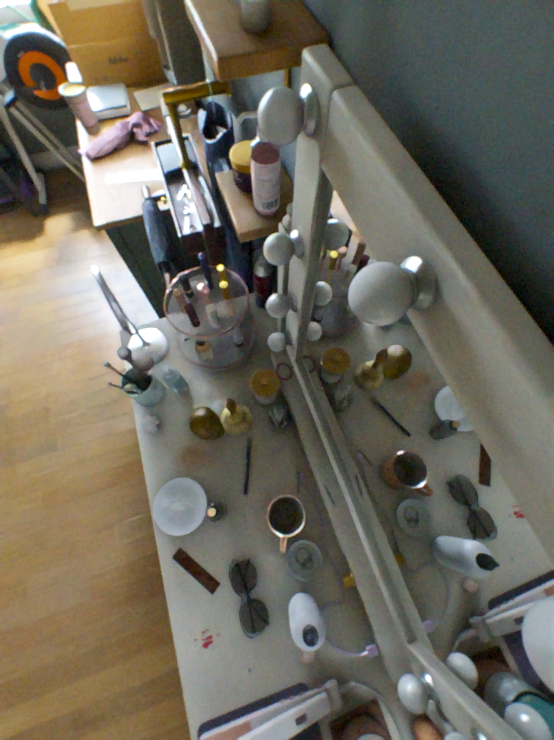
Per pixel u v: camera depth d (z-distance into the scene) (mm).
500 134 216
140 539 1419
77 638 1286
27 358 1758
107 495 1489
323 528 748
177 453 814
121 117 1369
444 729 485
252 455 811
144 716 1196
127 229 1215
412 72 270
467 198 255
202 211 763
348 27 330
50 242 2071
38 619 1310
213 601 695
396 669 614
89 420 1624
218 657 658
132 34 1306
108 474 1525
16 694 1221
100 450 1567
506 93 205
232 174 623
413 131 288
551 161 192
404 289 213
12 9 1613
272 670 650
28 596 1341
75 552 1401
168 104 692
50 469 1534
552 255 207
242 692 637
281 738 566
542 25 177
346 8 324
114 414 1636
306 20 373
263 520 755
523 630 165
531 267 223
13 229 2115
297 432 833
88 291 1924
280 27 367
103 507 1469
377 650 639
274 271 1008
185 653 661
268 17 360
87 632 1293
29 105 1997
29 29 1551
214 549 732
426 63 254
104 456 1556
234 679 645
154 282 1501
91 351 1772
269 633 673
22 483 1511
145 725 1186
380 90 313
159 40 882
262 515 759
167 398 870
